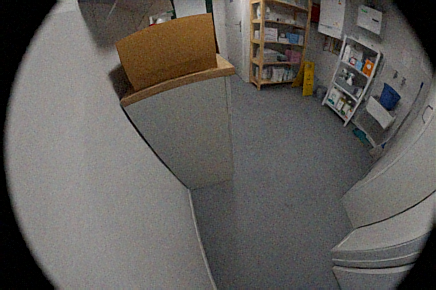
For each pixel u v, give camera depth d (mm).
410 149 188
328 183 955
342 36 843
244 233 808
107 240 149
